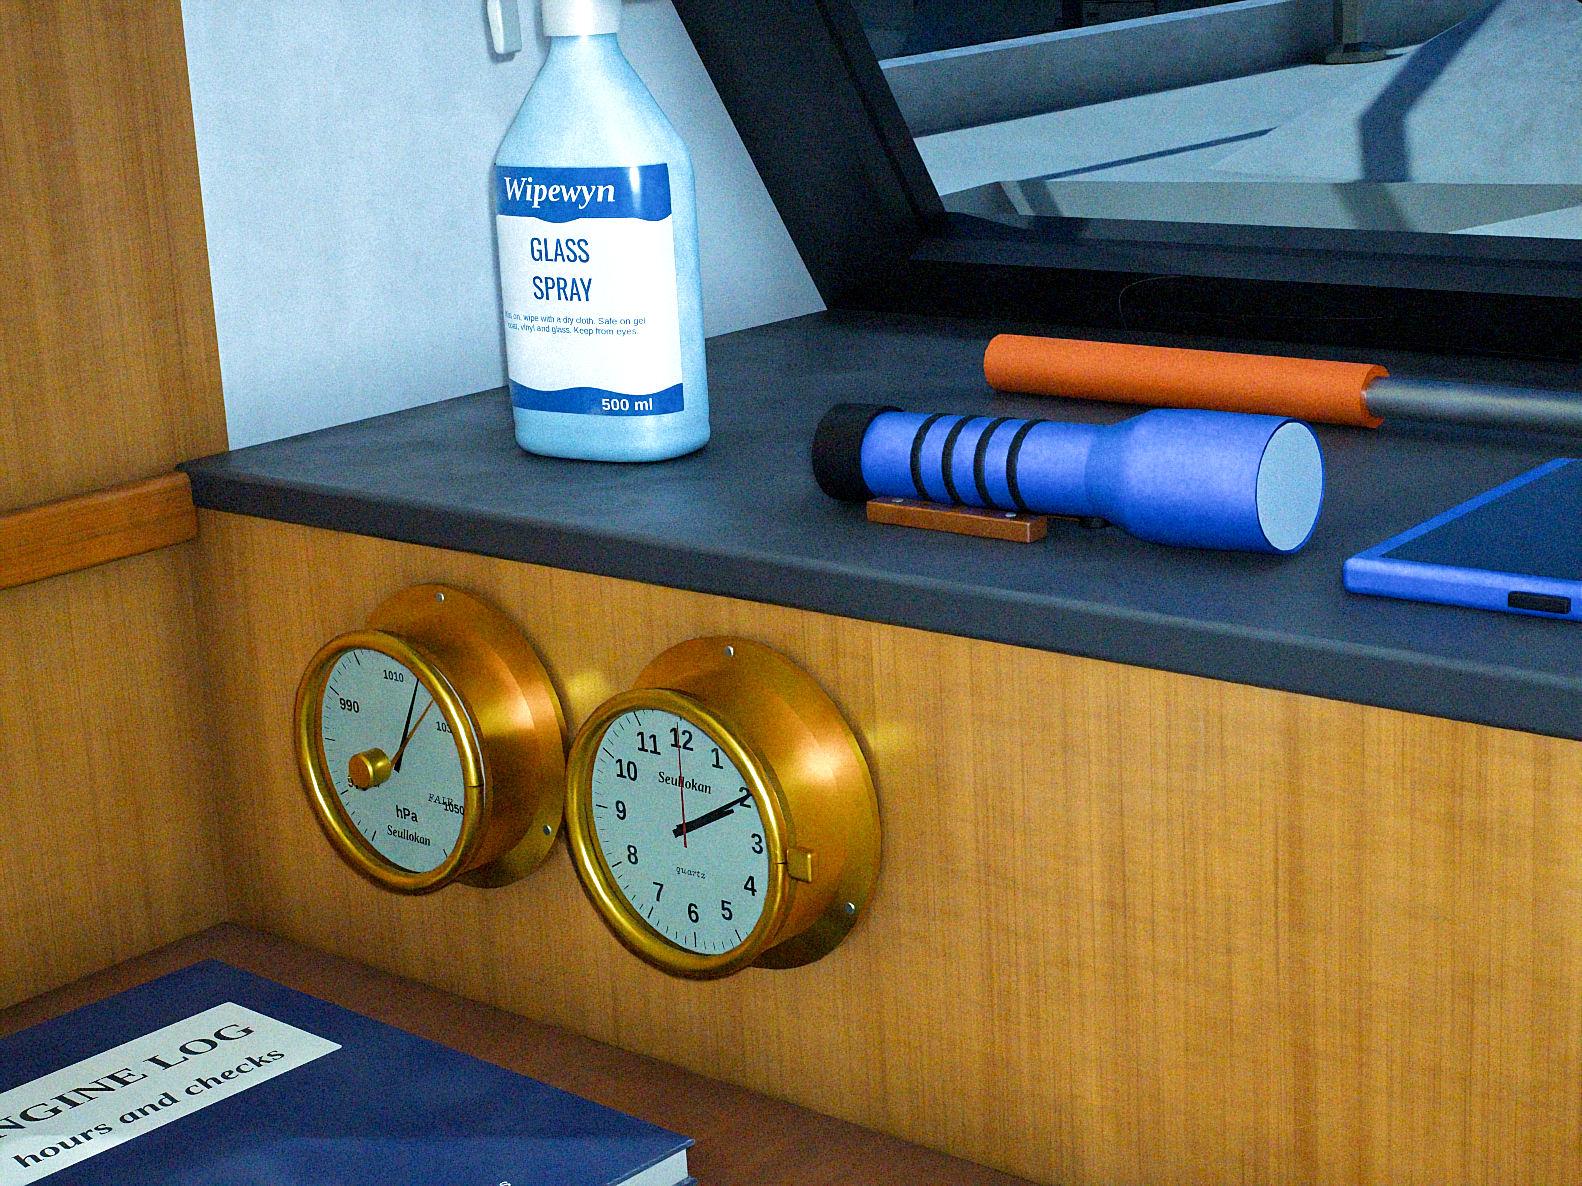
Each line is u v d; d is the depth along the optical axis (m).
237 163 1.219
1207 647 0.866
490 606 1.090
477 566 1.096
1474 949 0.832
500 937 1.142
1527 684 0.795
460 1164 0.963
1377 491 1.030
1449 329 1.291
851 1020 1.016
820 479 1.047
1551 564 0.863
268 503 1.171
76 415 1.170
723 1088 1.055
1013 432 0.991
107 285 1.174
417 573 1.122
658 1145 0.969
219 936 1.242
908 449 1.017
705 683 0.990
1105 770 0.910
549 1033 1.115
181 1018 1.105
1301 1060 0.885
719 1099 1.046
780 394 1.295
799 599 0.978
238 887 1.260
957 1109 0.991
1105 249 1.408
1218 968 0.898
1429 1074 0.853
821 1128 1.017
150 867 1.232
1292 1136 0.894
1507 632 0.835
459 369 1.340
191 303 1.210
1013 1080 0.970
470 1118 0.999
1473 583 0.858
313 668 1.105
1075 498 0.972
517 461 1.173
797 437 1.192
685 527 1.034
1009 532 0.983
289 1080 1.041
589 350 1.145
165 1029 1.095
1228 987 0.897
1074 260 1.412
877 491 1.036
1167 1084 0.924
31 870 1.182
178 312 1.205
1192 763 0.886
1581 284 1.235
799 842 0.964
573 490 1.109
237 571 1.204
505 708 1.074
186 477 1.203
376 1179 0.955
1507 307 1.259
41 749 1.178
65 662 1.182
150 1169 0.973
